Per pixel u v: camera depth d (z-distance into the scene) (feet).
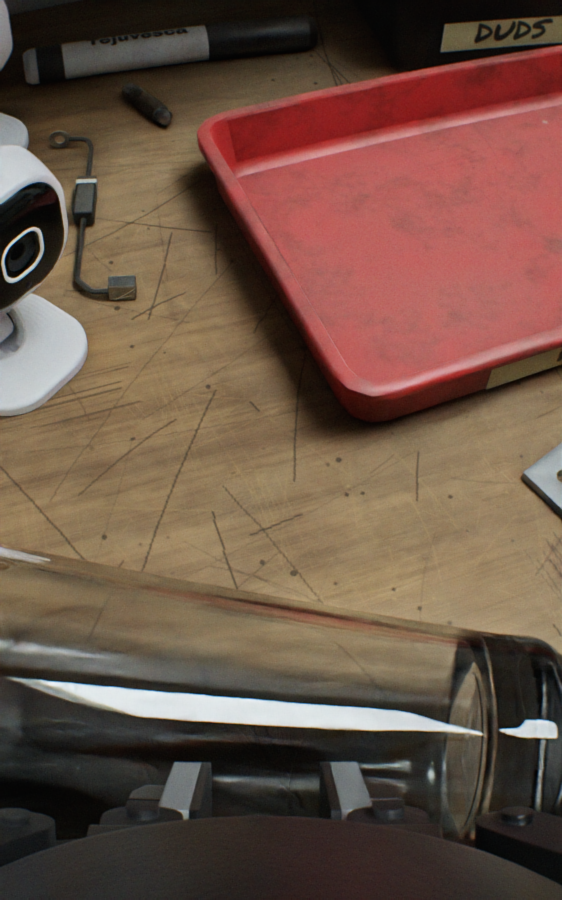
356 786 0.571
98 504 1.127
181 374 1.227
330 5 1.668
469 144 1.457
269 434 1.185
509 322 1.273
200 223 1.364
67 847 0.214
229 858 0.190
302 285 1.292
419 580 1.091
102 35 1.601
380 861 0.193
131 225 1.359
